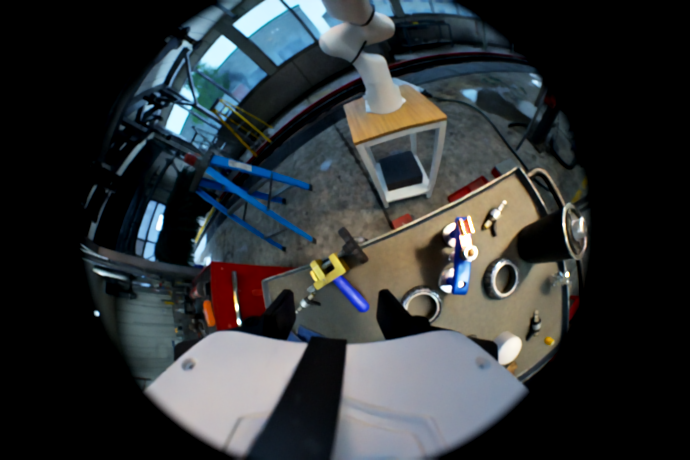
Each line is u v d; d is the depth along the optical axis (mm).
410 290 201
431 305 184
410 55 1594
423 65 1269
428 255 211
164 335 1485
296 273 338
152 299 1727
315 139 1912
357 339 224
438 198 929
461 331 140
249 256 1952
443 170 945
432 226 219
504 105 539
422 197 998
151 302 1642
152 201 2602
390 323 71
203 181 796
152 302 1679
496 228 146
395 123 402
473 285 155
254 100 2668
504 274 126
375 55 228
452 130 942
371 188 1244
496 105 617
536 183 402
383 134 424
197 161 559
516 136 510
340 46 195
